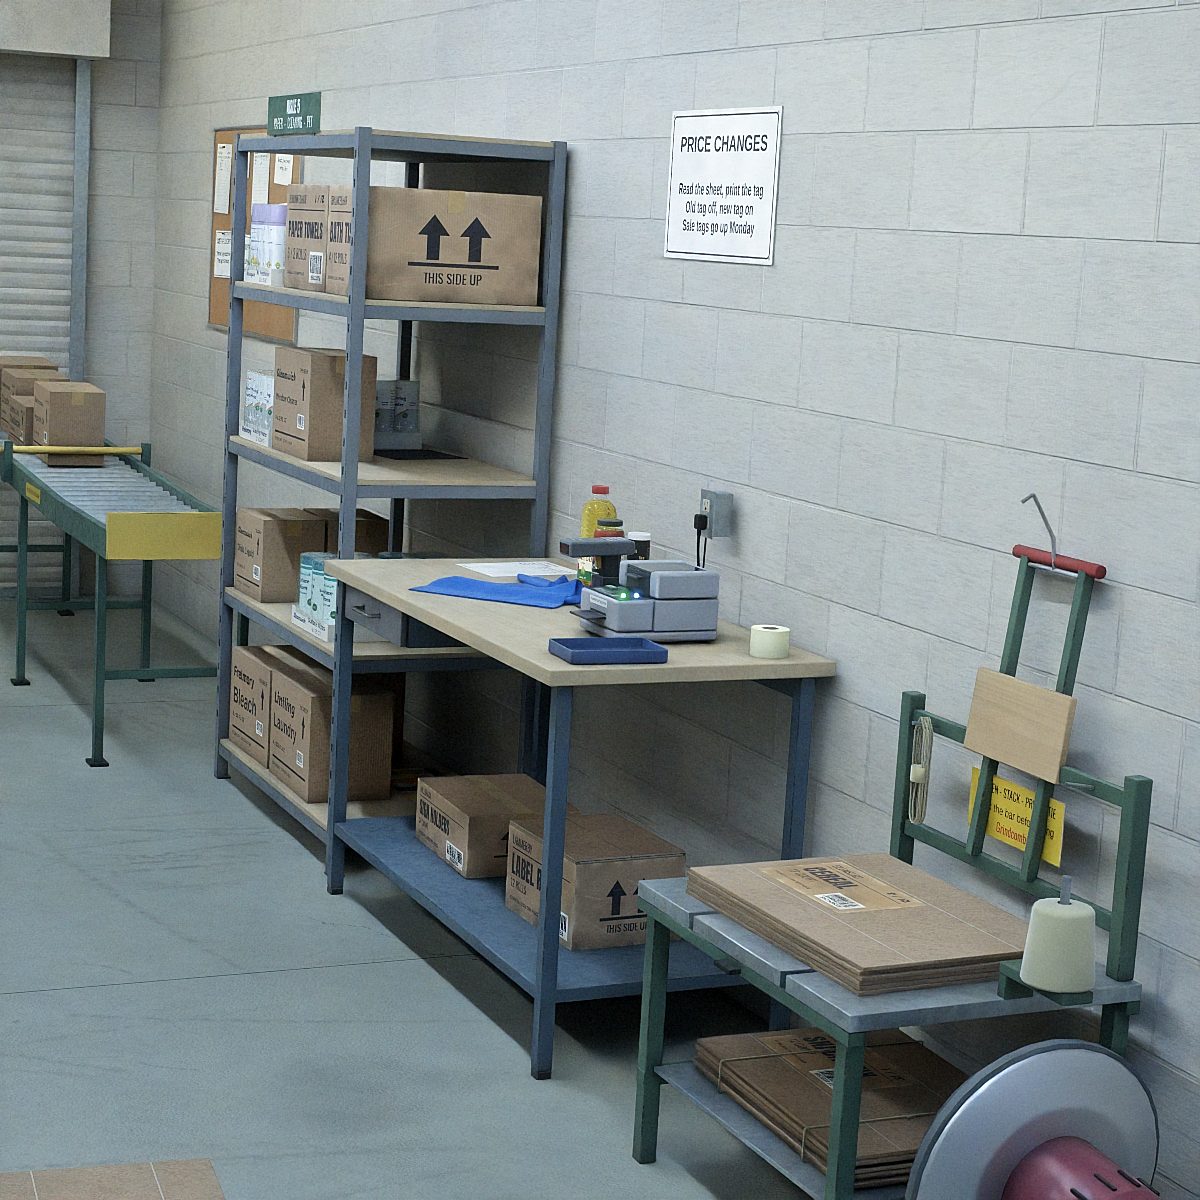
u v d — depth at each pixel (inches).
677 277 225.01
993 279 176.40
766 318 208.93
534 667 188.61
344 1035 200.87
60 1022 199.84
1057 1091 141.81
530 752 256.25
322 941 226.60
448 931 232.19
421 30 288.41
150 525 285.35
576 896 202.01
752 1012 213.07
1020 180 172.99
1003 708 169.51
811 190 201.25
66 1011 202.66
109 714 321.83
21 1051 192.45
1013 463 174.39
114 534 283.63
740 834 214.86
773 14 206.91
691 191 221.60
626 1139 181.39
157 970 215.05
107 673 290.99
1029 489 172.57
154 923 229.12
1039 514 171.47
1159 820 159.22
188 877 245.61
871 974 151.58
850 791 196.75
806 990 152.00
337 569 234.48
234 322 280.38
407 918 235.73
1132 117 160.75
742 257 212.48
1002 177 175.11
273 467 265.57
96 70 403.82
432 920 235.55
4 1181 164.62
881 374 191.27
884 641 191.45
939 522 183.70
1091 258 165.26
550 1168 174.91
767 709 209.81
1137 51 160.12
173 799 277.64
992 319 176.61
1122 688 162.76
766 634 196.24
